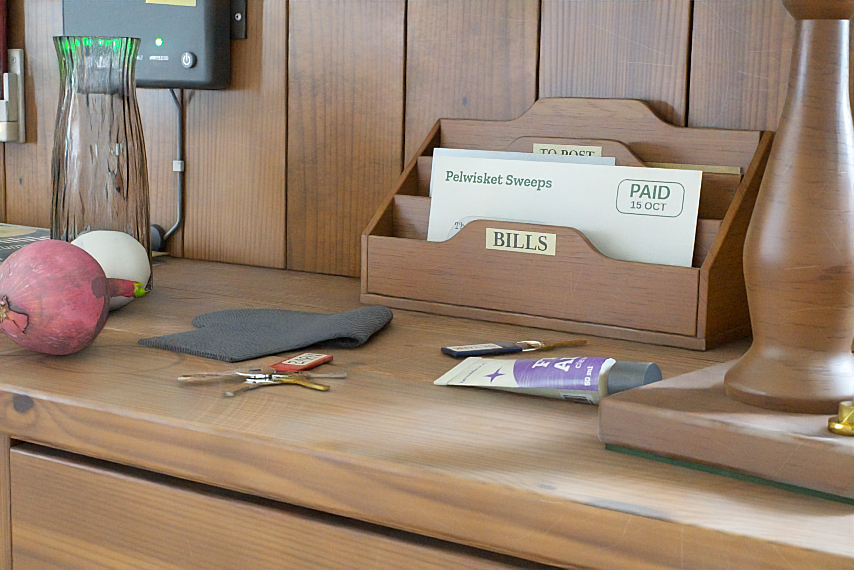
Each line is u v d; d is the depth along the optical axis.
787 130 0.623
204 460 0.678
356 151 1.183
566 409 0.726
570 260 0.946
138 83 1.270
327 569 0.675
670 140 0.996
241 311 0.991
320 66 1.194
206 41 1.217
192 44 1.225
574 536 0.566
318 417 0.697
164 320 0.969
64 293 0.804
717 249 0.897
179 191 1.296
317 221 1.215
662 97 1.022
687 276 0.896
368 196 1.181
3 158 1.437
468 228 0.992
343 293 1.112
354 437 0.659
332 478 0.634
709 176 0.948
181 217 1.302
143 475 0.746
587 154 1.001
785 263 0.616
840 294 0.616
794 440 0.578
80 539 0.774
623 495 0.574
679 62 1.011
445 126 1.109
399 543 0.649
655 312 0.913
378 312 0.935
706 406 0.628
